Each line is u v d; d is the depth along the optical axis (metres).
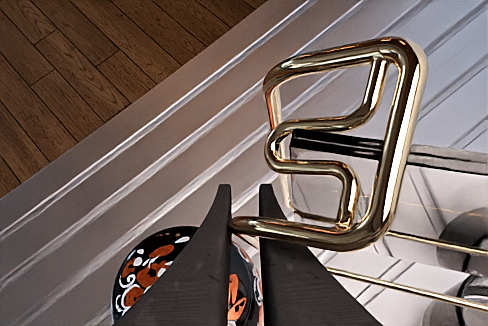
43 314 0.426
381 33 0.500
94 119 1.496
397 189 0.074
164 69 1.538
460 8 0.492
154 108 0.508
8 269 0.452
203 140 0.479
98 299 0.422
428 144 0.432
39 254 0.458
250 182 0.447
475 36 0.474
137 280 0.341
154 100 0.513
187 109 0.500
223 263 0.089
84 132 1.480
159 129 0.495
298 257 0.088
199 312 0.073
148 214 0.452
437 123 0.440
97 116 1.500
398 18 0.502
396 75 0.483
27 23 1.746
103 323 0.412
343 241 0.076
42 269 0.446
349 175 0.080
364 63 0.084
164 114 0.506
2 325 0.428
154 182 0.467
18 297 0.437
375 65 0.081
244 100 0.504
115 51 1.611
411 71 0.076
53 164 0.499
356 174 0.080
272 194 0.119
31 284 0.441
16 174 1.453
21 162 1.470
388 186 0.074
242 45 0.525
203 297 0.077
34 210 0.479
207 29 1.580
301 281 0.080
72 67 1.613
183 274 0.084
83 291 0.428
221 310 0.077
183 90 0.512
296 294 0.077
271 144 0.094
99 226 0.455
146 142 0.490
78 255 0.446
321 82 0.489
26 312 0.430
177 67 1.531
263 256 0.098
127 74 1.556
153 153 0.483
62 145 1.472
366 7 0.515
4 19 1.774
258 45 0.531
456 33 0.479
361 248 0.076
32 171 1.448
